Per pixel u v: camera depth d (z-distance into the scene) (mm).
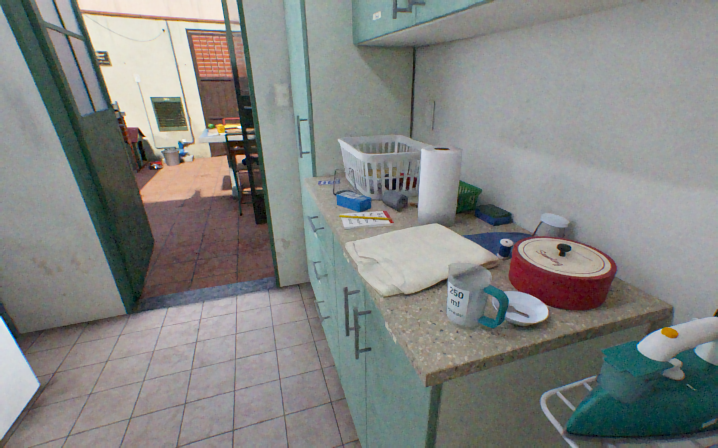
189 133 5909
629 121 686
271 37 1725
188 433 1356
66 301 1912
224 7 2552
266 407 1458
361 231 978
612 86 708
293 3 1386
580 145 792
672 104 618
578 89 779
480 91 1099
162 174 5065
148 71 5399
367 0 1135
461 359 531
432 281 706
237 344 1806
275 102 1848
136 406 1472
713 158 576
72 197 1727
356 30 1278
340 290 1170
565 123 821
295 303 2136
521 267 679
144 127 5669
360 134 1522
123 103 5459
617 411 440
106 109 2284
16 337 1867
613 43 697
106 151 2099
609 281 628
